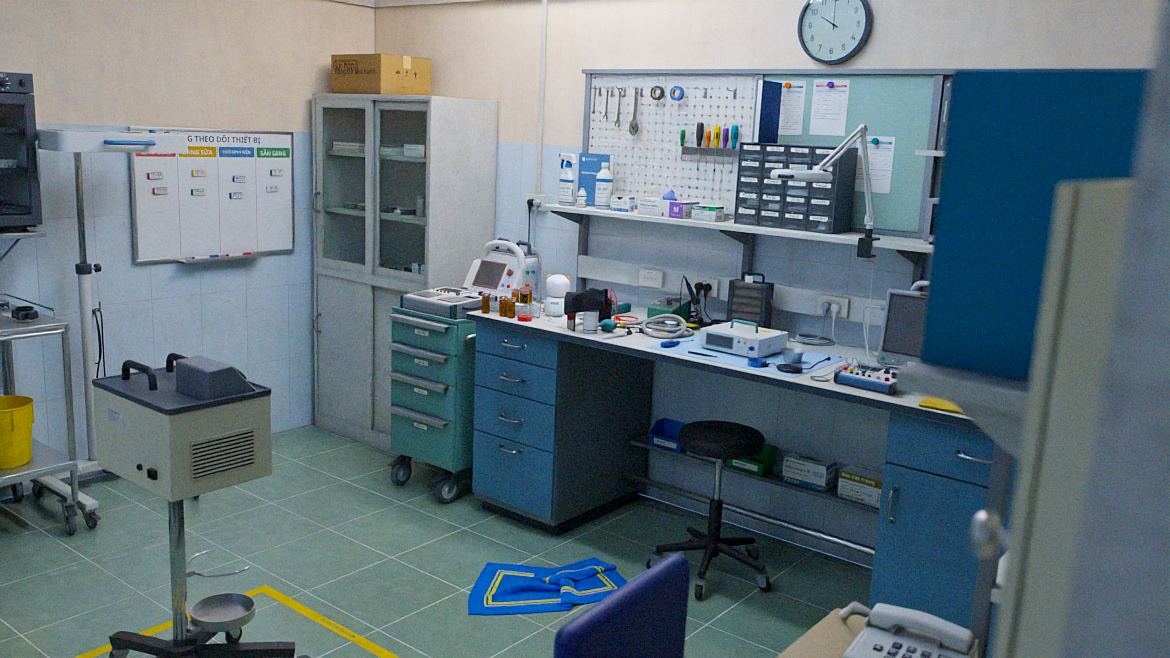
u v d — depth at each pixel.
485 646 3.218
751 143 3.794
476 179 4.839
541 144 4.730
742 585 3.742
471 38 4.941
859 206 3.753
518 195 4.877
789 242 3.992
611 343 3.672
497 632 3.310
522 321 3.991
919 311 3.374
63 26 4.122
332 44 5.179
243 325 5.024
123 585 3.514
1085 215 0.593
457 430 4.320
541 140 4.724
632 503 4.517
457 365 4.257
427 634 3.276
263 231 5.008
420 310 4.364
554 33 4.609
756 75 3.949
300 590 3.539
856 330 3.860
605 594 3.608
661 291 4.415
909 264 3.695
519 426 4.088
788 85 3.854
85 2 4.176
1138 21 3.135
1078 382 0.607
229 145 4.784
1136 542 0.414
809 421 4.038
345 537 4.005
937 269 1.074
